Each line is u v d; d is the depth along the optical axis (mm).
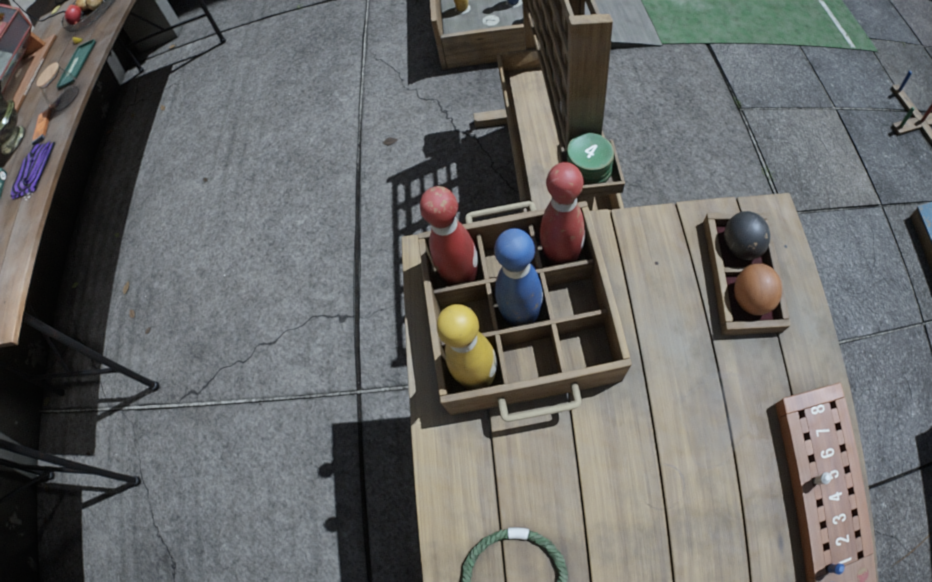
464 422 795
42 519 1519
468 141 1912
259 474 1533
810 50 1966
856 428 711
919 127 1741
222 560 1435
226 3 2521
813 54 1956
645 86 1940
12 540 1361
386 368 1624
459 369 687
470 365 677
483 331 837
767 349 782
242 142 2056
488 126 1929
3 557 1284
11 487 1438
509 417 732
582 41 804
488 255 885
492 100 1977
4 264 1052
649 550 693
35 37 1398
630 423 767
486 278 809
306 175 1939
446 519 743
